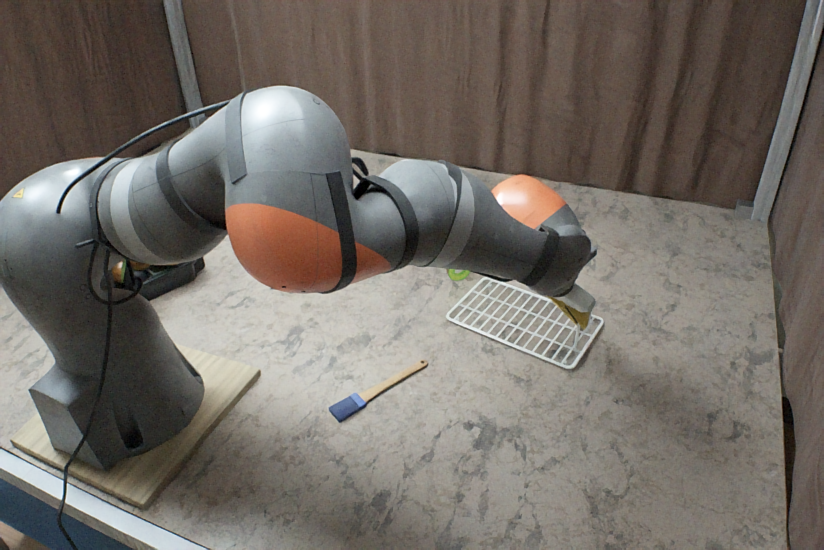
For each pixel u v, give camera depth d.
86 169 0.833
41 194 0.796
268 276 0.643
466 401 1.105
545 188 0.892
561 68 1.626
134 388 0.964
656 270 1.429
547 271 0.848
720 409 1.083
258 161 0.623
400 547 0.881
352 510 0.930
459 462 0.999
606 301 1.337
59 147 1.684
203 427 1.041
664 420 1.066
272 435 1.048
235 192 0.633
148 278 1.325
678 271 1.425
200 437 1.026
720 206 1.792
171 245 0.723
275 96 0.649
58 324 0.848
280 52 1.915
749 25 1.412
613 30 1.537
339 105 1.942
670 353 1.202
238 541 0.889
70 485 0.965
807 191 1.272
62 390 0.902
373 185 0.763
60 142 1.688
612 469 0.985
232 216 0.638
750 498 0.934
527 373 1.161
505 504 0.936
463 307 1.325
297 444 1.032
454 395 1.117
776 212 1.547
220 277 1.425
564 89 1.650
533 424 1.061
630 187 1.743
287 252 0.625
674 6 1.456
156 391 0.993
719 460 0.995
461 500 0.942
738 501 0.930
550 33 1.595
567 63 1.611
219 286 1.397
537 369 1.169
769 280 1.392
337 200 0.646
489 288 1.379
